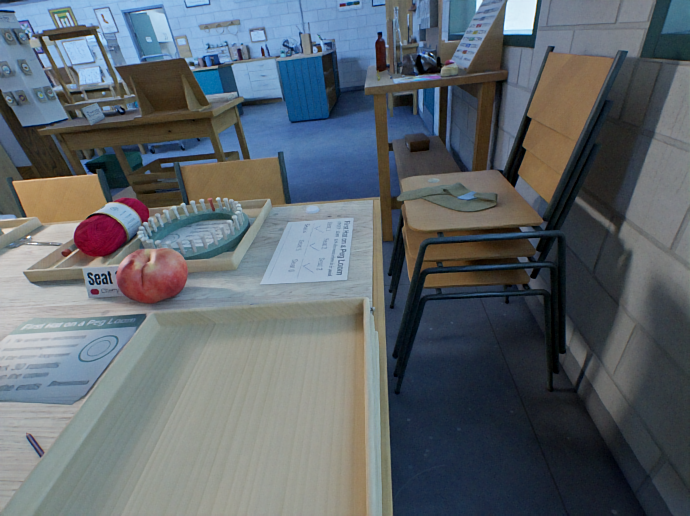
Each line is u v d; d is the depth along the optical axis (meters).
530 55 1.324
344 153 3.792
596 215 0.972
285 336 0.371
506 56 1.566
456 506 0.906
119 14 7.505
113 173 3.527
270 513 0.232
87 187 1.116
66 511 0.247
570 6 1.037
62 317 0.532
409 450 1.040
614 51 0.859
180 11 7.406
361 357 0.335
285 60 5.112
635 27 0.789
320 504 0.233
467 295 0.955
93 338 0.480
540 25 1.230
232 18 7.418
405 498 0.935
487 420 1.091
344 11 7.233
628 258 0.852
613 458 0.961
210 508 0.238
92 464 0.274
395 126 4.605
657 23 0.724
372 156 3.586
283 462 0.259
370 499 0.214
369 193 2.759
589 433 1.024
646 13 0.752
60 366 0.441
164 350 0.373
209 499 0.243
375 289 0.506
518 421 1.078
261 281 0.554
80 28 2.156
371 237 0.637
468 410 1.127
